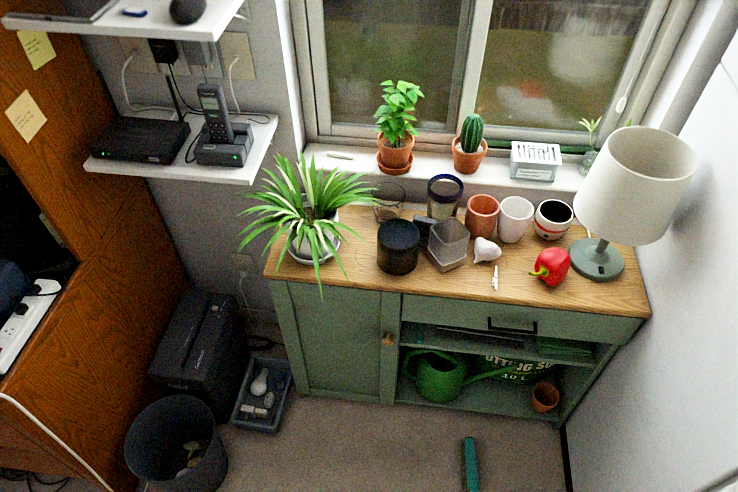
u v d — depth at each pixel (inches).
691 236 40.42
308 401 70.74
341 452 66.13
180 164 44.76
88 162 45.03
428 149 54.84
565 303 46.14
